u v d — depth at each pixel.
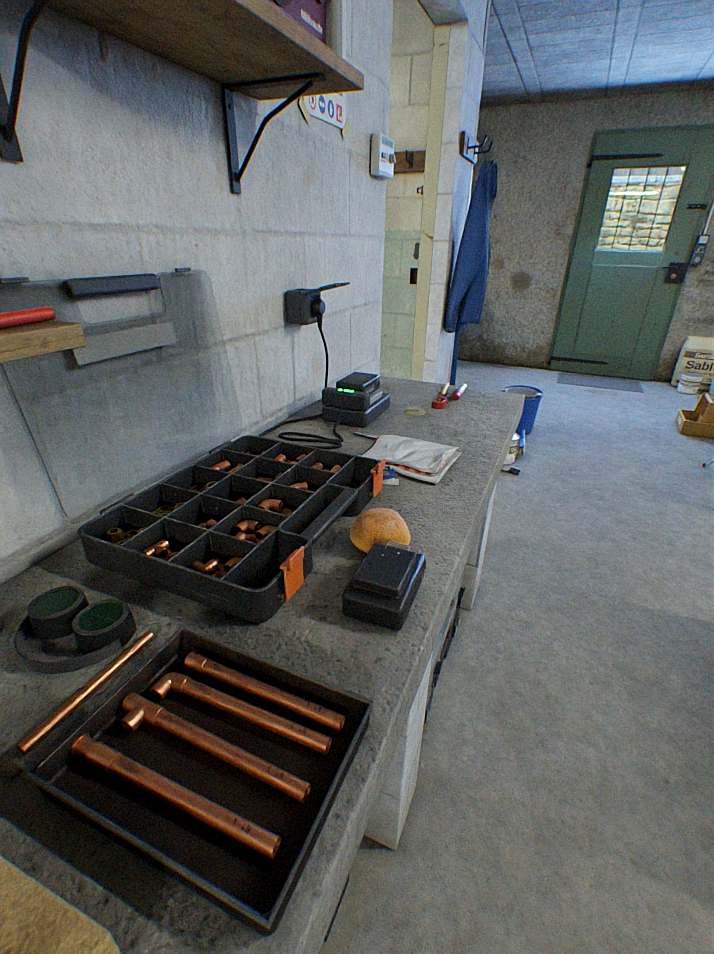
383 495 0.849
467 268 2.342
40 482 0.645
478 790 1.136
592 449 3.043
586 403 3.923
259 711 0.437
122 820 0.367
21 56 0.471
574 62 3.154
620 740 1.257
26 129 0.545
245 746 0.422
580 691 1.393
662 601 1.752
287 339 1.147
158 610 0.578
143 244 0.722
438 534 0.739
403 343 2.855
